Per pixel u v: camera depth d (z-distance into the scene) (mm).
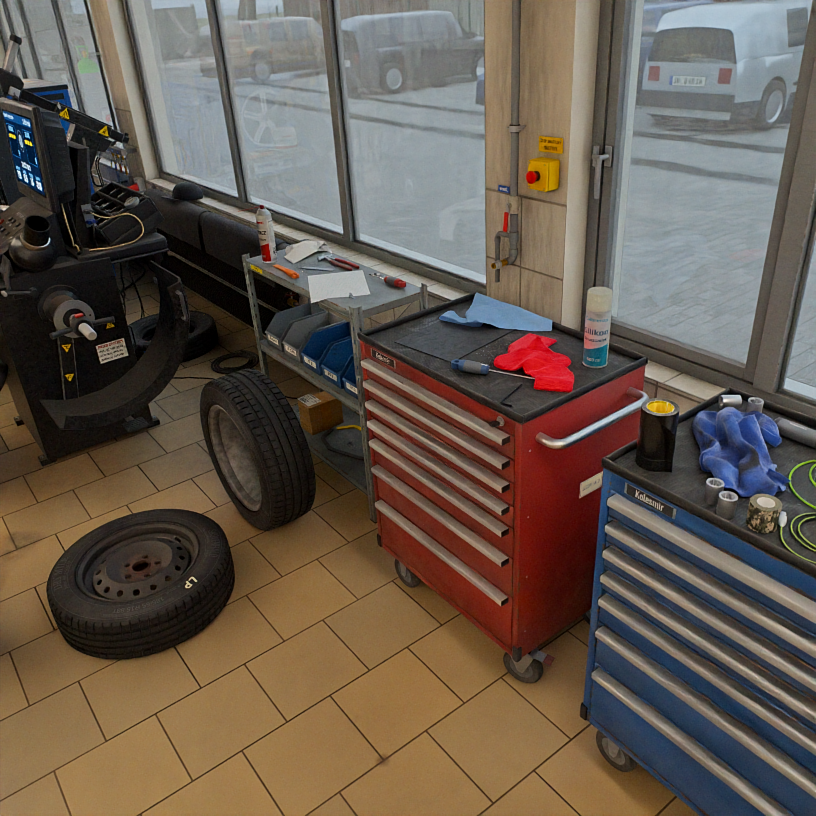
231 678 2333
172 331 3393
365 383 2227
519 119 2390
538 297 2594
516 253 2540
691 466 1537
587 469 1978
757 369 2108
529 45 2258
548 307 2572
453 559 2186
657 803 1900
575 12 2090
